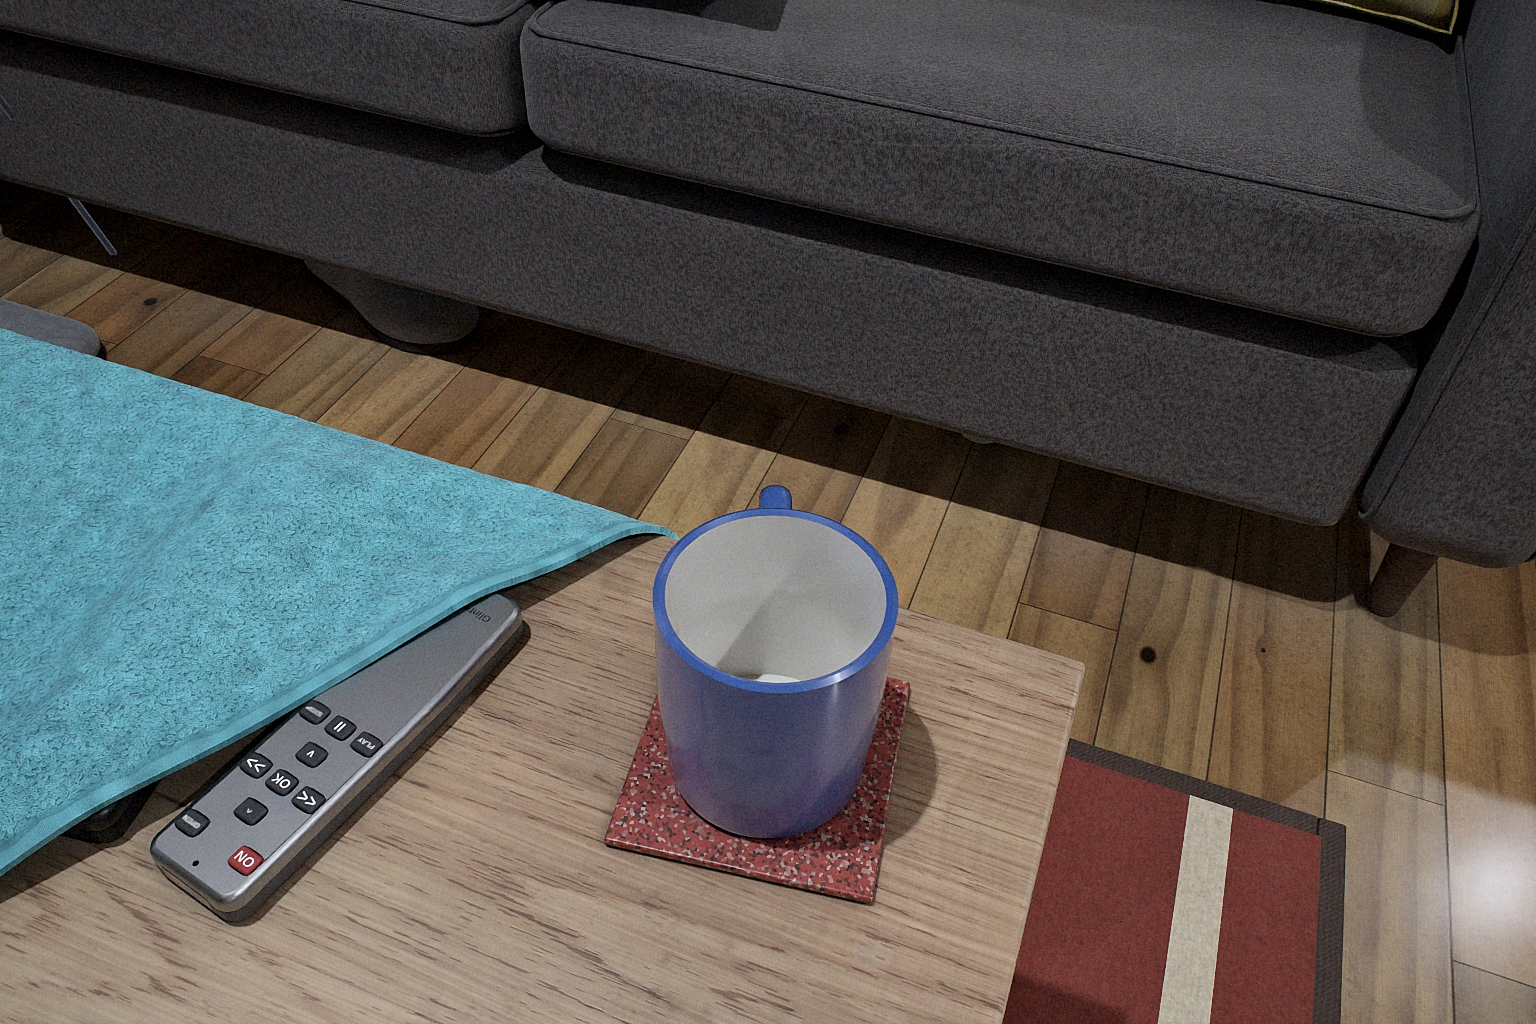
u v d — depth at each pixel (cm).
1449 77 93.5
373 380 128.6
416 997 39.6
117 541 53.1
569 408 126.5
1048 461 123.4
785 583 44.7
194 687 45.5
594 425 124.7
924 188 89.6
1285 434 94.5
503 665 49.6
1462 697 103.4
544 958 40.7
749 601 45.4
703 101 91.4
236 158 115.6
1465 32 106.3
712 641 45.9
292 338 133.4
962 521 116.6
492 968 40.4
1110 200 85.1
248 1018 38.9
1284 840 92.2
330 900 41.9
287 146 112.2
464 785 45.5
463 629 48.6
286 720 45.2
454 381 129.0
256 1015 39.0
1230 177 82.0
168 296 138.1
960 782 46.4
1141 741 98.8
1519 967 86.0
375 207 113.3
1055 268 94.6
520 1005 39.6
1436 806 95.4
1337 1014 82.6
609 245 106.3
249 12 100.5
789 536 43.0
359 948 40.8
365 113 108.7
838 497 118.4
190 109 113.5
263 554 50.4
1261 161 81.8
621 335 113.0
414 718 45.5
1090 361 96.3
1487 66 93.9
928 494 119.2
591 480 118.7
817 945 41.4
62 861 42.6
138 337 132.4
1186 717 100.8
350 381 128.4
